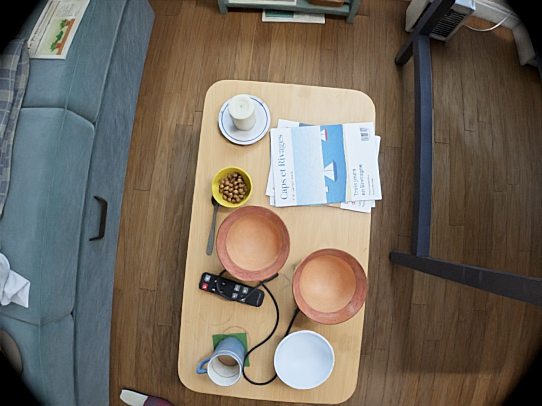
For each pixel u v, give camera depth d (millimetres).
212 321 683
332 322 582
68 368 750
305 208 707
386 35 1175
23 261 660
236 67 1164
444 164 1119
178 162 1129
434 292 1072
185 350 677
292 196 698
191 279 693
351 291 625
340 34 1176
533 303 409
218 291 664
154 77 1164
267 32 1179
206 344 678
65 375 732
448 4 769
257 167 718
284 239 613
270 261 641
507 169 1115
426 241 871
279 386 667
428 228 875
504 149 1123
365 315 1067
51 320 697
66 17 721
